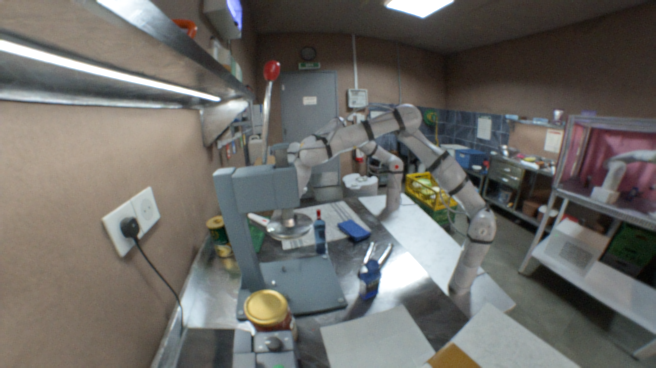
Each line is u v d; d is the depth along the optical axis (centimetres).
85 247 15.6
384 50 309.2
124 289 21.0
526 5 104.0
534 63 159.0
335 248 66.3
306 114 321.3
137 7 6.7
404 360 27.1
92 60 10.6
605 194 57.0
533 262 126.1
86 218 16.6
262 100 295.8
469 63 277.1
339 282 51.2
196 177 66.1
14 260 7.2
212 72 24.4
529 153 202.6
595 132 81.9
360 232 72.1
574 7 81.0
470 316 45.3
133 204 28.0
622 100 79.8
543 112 167.1
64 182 13.5
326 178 366.7
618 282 58.3
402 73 331.9
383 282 49.8
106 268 18.5
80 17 5.8
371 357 29.0
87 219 16.7
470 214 54.3
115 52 11.3
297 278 51.5
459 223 221.9
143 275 27.3
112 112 22.3
